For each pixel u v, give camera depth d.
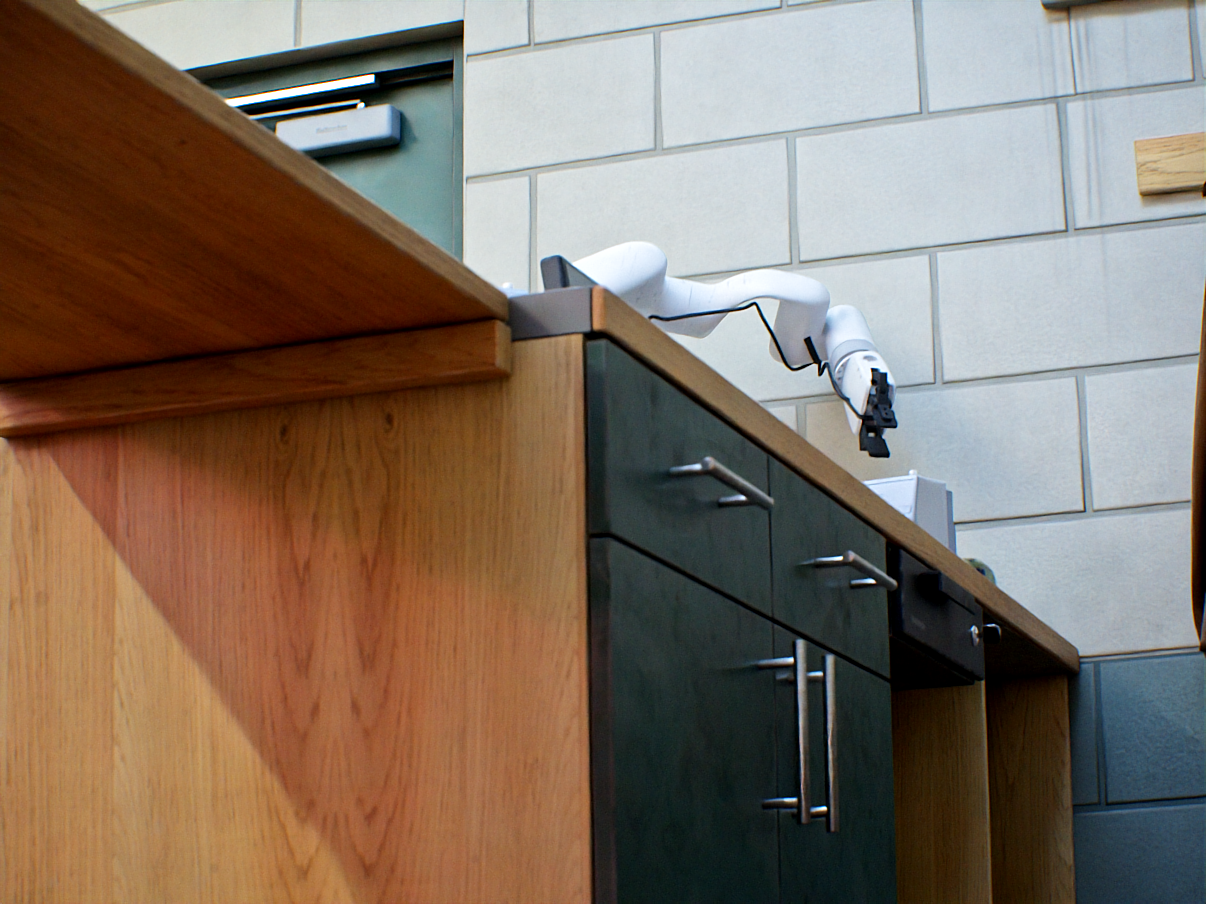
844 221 4.248
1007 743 3.950
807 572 2.609
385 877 2.095
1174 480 3.970
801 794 2.383
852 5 4.327
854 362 3.986
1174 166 4.052
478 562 2.126
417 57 4.663
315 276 2.022
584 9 4.498
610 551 2.092
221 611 2.199
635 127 4.417
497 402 2.151
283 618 2.177
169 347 2.202
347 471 2.185
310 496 2.192
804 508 2.621
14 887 2.214
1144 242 4.067
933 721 3.407
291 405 2.217
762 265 4.283
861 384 3.945
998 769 3.946
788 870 2.455
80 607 2.249
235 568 2.203
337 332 2.170
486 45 4.550
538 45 4.519
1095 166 4.120
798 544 2.588
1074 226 4.113
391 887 2.092
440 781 2.097
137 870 2.175
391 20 4.630
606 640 2.075
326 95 4.741
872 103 4.277
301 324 2.146
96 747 2.214
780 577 2.520
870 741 2.772
